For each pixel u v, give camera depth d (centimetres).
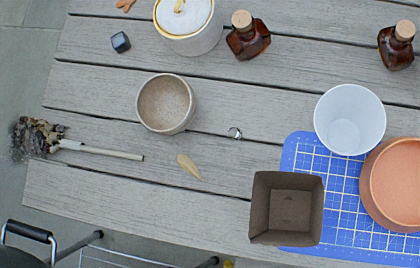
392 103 68.1
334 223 63.9
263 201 59.8
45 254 133.1
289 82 68.2
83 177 65.1
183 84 63.9
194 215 64.2
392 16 70.5
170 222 63.9
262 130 66.7
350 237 63.5
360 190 61.7
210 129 66.7
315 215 58.8
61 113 67.1
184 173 65.4
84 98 67.6
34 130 63.7
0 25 150.0
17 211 135.8
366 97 57.2
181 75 69.9
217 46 69.3
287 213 64.0
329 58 69.0
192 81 68.2
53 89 67.9
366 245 63.3
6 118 142.3
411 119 67.2
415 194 63.7
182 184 65.1
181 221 64.0
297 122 67.0
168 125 65.3
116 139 66.3
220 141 66.4
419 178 64.2
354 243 63.4
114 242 134.5
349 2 70.9
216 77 68.5
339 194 64.7
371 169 58.8
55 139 63.7
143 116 62.6
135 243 134.6
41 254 133.0
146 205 64.4
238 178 65.3
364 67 68.7
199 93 67.8
